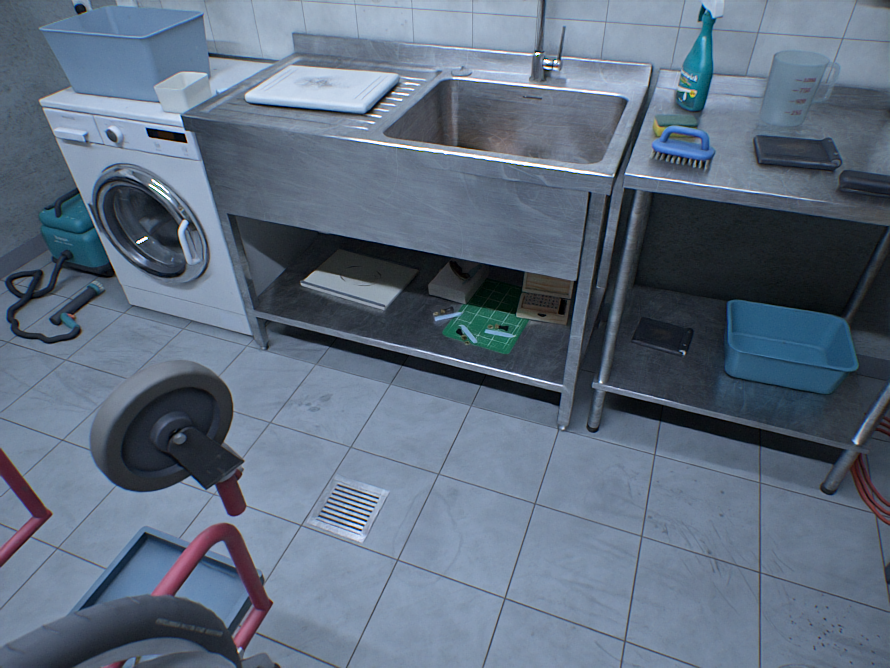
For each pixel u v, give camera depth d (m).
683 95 1.649
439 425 2.016
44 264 2.808
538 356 1.961
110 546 1.709
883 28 1.535
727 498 1.778
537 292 2.148
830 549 1.650
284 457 1.931
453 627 1.517
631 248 1.528
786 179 1.342
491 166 1.471
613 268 2.243
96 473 1.902
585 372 2.187
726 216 1.975
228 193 1.853
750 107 1.661
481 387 2.143
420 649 1.479
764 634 1.486
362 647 1.486
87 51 1.890
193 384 0.618
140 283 2.413
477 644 1.485
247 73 2.143
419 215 1.644
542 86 1.830
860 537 1.674
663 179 1.360
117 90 1.959
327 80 1.839
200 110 1.747
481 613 1.542
